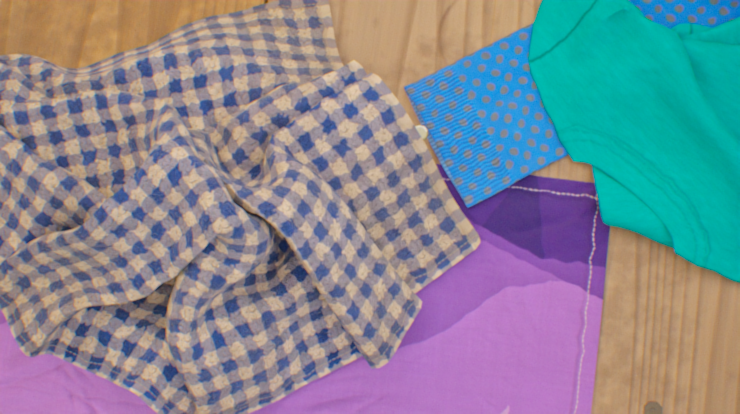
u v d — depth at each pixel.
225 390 0.948
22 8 1.058
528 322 0.988
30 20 1.055
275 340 0.956
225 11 1.051
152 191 0.907
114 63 1.022
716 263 0.984
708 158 0.988
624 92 0.998
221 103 0.992
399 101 1.030
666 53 0.988
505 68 1.030
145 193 0.908
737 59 1.001
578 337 0.984
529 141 1.013
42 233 0.956
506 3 1.044
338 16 1.046
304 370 0.978
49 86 1.001
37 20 1.055
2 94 0.968
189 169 0.902
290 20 1.037
